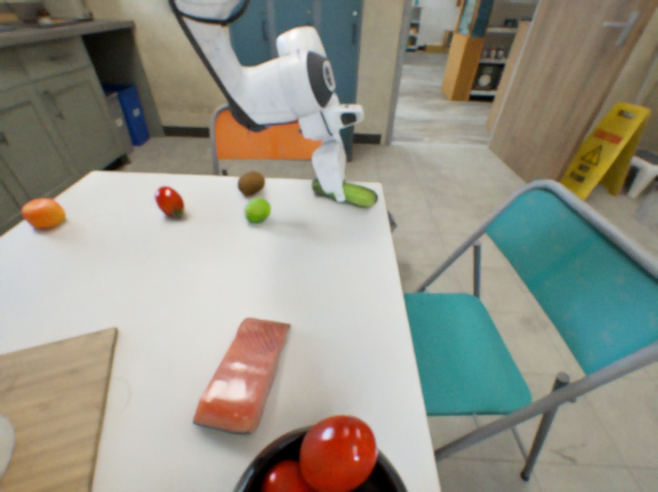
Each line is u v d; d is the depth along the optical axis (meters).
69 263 0.545
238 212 0.683
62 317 0.457
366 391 0.383
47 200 0.614
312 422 0.354
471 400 0.681
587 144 2.193
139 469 0.316
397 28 2.412
